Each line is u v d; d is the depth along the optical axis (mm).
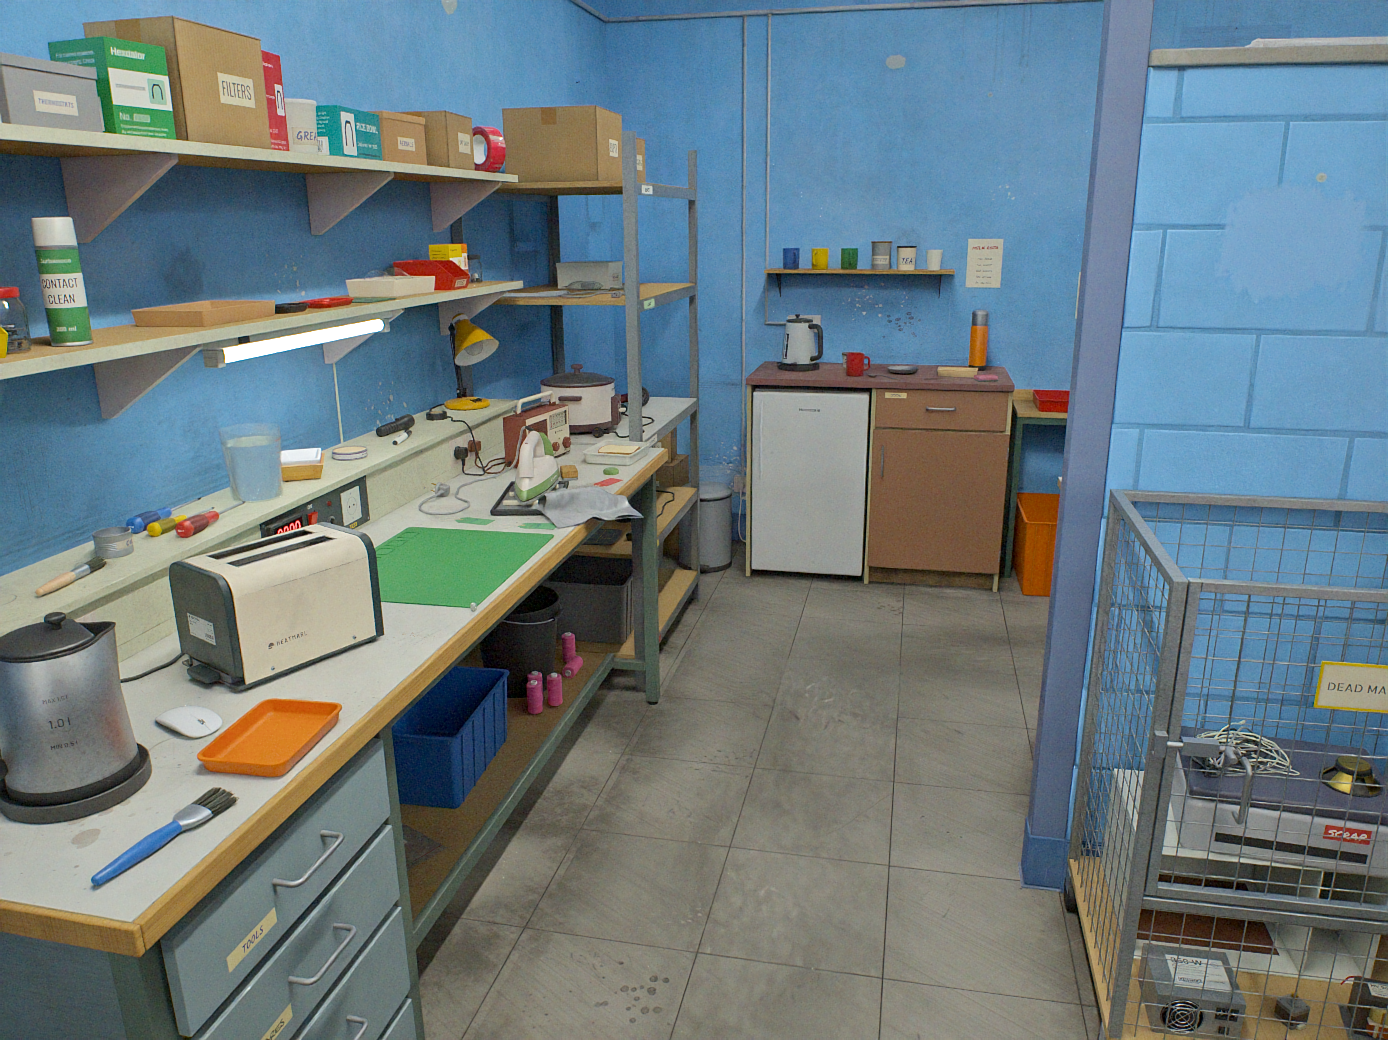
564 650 3259
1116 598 2042
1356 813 1835
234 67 1803
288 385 2383
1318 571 2079
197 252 2053
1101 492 2138
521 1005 2071
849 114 4433
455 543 2236
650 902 2387
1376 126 1840
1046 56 4206
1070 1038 1969
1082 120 4244
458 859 2261
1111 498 2091
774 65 4442
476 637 1813
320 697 1518
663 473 4767
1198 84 1883
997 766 2968
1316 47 1815
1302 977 1952
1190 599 1576
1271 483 2053
